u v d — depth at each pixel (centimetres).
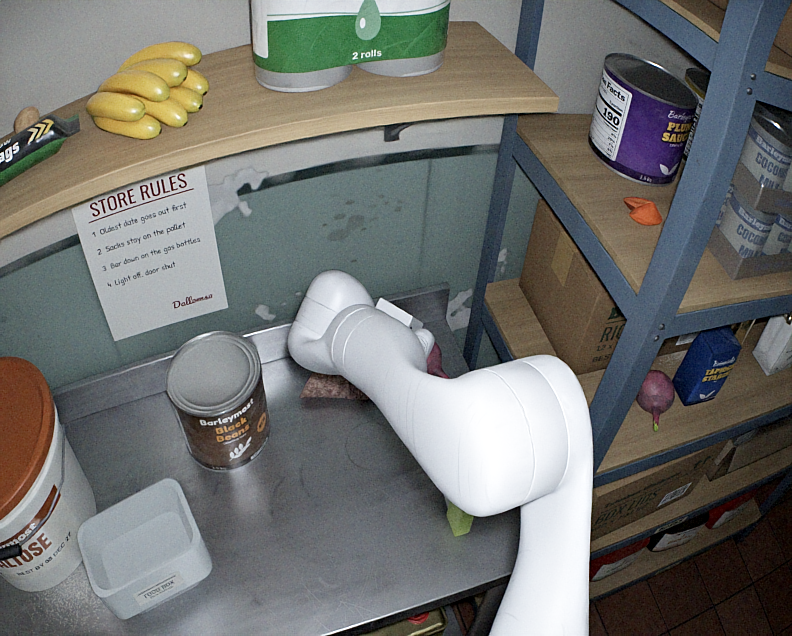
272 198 92.2
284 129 58.3
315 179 92.1
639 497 127.9
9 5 47.7
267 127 57.5
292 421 110.5
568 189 80.8
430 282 119.4
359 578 97.5
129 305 97.5
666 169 81.2
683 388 107.9
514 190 106.8
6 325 88.4
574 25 79.3
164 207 85.6
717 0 48.7
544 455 41.3
